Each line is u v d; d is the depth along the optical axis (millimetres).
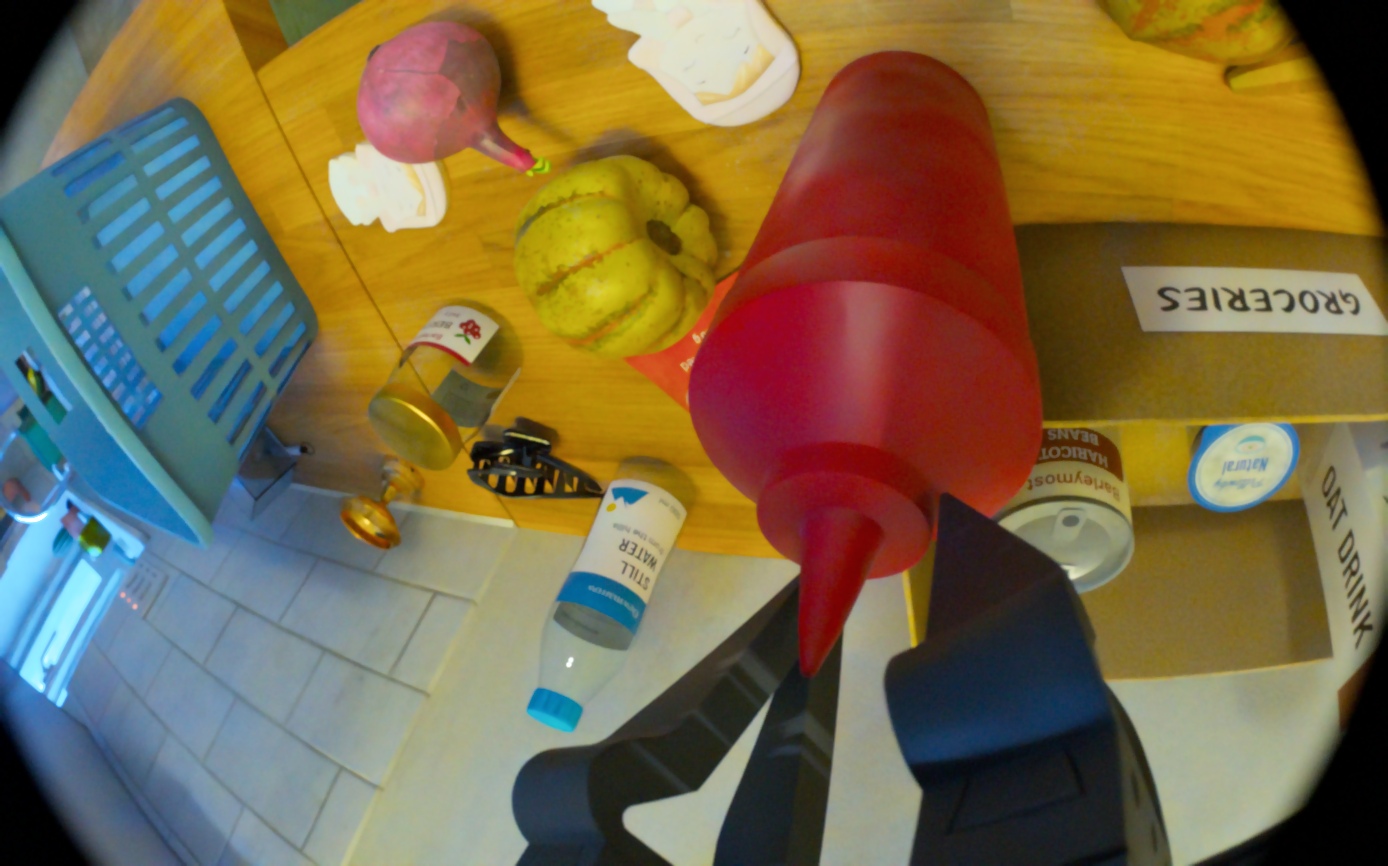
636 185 283
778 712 116
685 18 245
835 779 390
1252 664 240
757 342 127
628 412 459
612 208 263
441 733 492
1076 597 53
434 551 641
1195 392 169
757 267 138
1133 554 328
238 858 408
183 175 420
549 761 88
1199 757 293
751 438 133
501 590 593
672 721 96
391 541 594
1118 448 255
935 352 114
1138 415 174
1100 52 196
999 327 115
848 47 241
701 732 94
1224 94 177
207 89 350
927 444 117
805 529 124
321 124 352
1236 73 161
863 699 427
